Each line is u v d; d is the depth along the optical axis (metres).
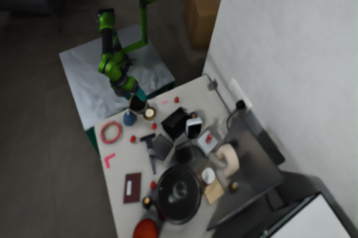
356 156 0.642
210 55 1.315
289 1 0.715
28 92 1.929
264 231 0.675
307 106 0.757
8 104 1.845
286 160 0.929
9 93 1.906
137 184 0.979
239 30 0.995
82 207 1.468
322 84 0.682
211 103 1.274
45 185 1.523
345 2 0.563
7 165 1.573
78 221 1.421
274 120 0.934
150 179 1.003
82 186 1.541
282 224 0.643
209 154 1.097
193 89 1.320
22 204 1.446
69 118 1.825
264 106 0.971
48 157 1.631
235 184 0.948
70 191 1.516
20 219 1.398
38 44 2.262
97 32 2.447
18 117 1.788
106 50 0.932
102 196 1.517
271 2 0.784
